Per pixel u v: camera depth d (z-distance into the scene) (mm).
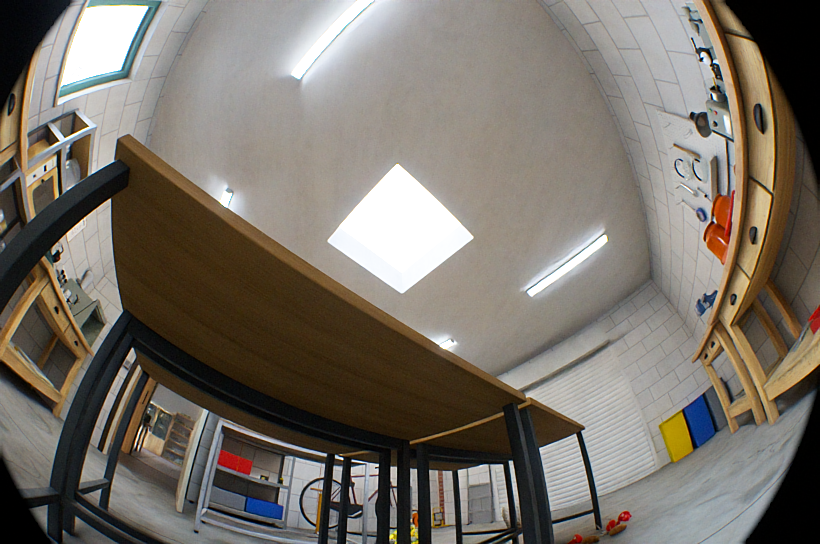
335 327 437
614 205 1963
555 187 1930
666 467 1096
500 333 3306
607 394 2443
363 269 2588
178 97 1243
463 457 1096
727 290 498
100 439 854
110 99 590
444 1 970
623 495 1138
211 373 575
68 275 935
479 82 1409
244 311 416
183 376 578
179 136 1501
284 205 2096
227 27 932
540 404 786
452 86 1450
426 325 3169
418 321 3118
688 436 1048
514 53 1206
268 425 930
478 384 590
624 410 2109
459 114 1595
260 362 537
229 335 470
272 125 1607
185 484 967
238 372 587
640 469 1446
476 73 1363
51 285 492
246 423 968
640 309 2597
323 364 524
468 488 3107
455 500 1570
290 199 2061
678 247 1487
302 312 413
